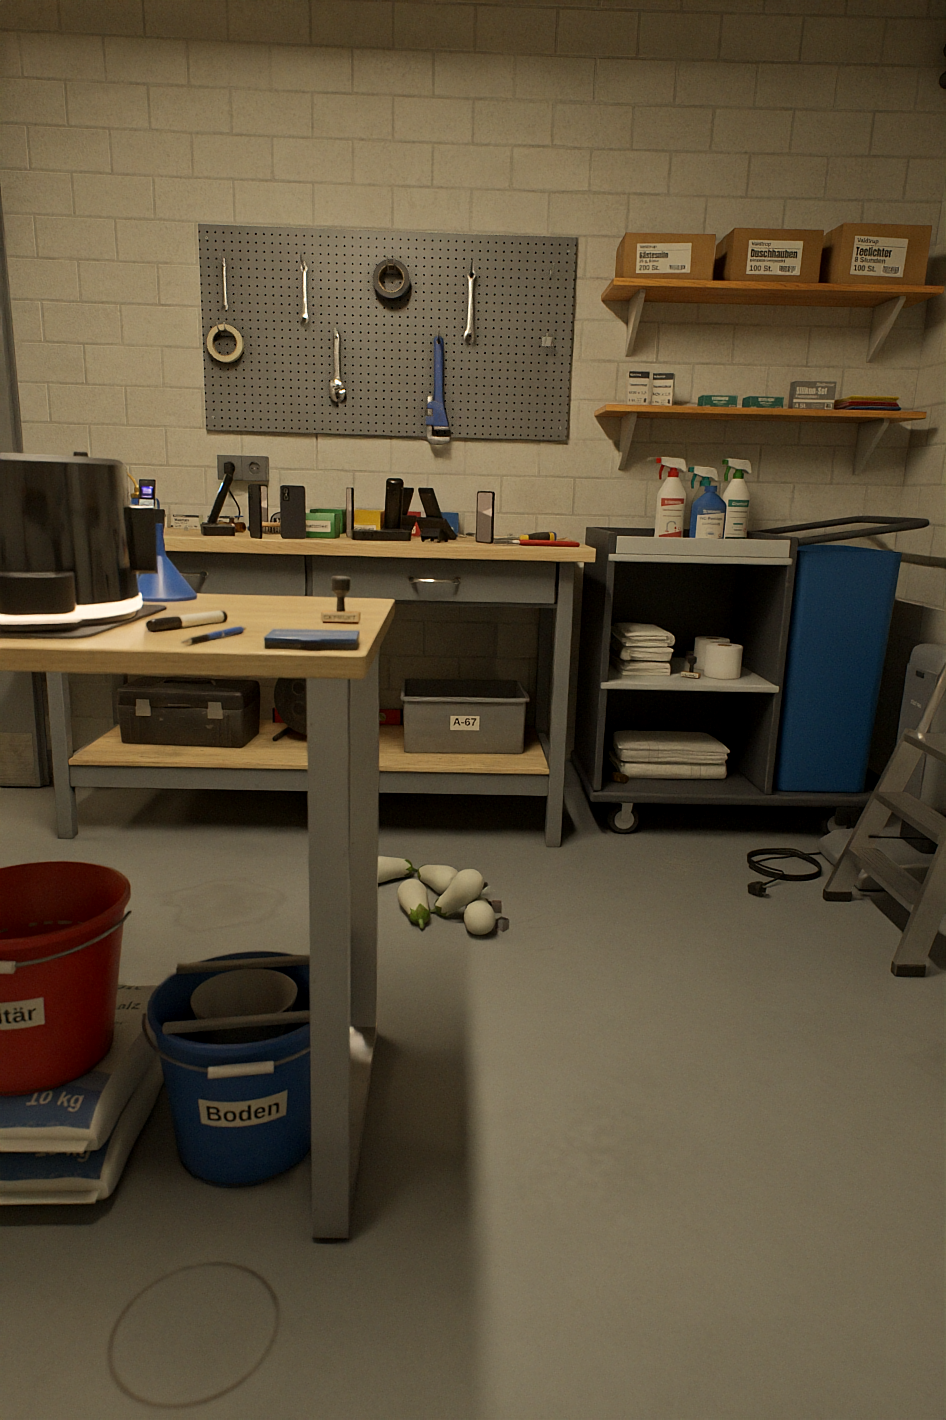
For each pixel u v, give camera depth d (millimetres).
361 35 2881
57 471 1173
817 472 3194
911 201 3013
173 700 2884
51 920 1551
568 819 3083
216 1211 1385
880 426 3000
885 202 3011
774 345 3100
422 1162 1494
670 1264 1314
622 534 3171
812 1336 1211
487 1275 1286
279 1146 1432
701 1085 1709
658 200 2997
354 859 1732
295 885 2513
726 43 2904
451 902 2300
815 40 2907
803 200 3006
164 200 2973
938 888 2096
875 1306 1259
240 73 2899
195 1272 1279
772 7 2885
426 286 3021
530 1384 1134
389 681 3332
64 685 2712
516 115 2936
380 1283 1268
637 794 2873
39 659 1100
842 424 3160
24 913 1536
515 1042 1823
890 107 2952
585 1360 1167
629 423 2990
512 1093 1670
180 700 2883
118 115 2918
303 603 1585
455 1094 1663
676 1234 1366
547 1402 1113
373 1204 1405
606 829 3000
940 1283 1300
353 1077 1654
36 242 2995
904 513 3192
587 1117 1612
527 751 2966
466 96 2923
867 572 2761
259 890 2476
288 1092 1408
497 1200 1420
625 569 3197
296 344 3053
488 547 2571
